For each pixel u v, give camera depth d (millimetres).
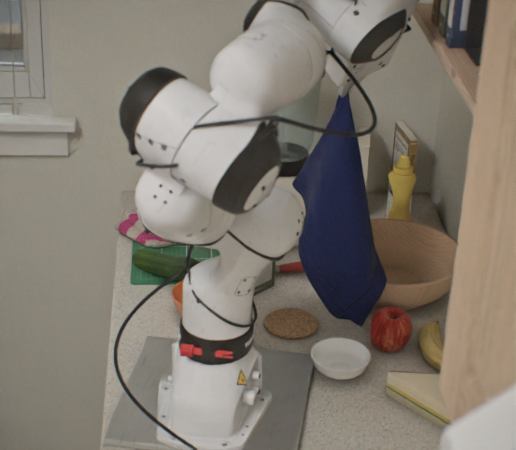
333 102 2576
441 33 1815
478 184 1052
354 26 1691
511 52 963
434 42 1809
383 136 2623
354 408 1938
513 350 948
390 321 2059
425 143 2639
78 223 2663
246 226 1721
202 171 1419
